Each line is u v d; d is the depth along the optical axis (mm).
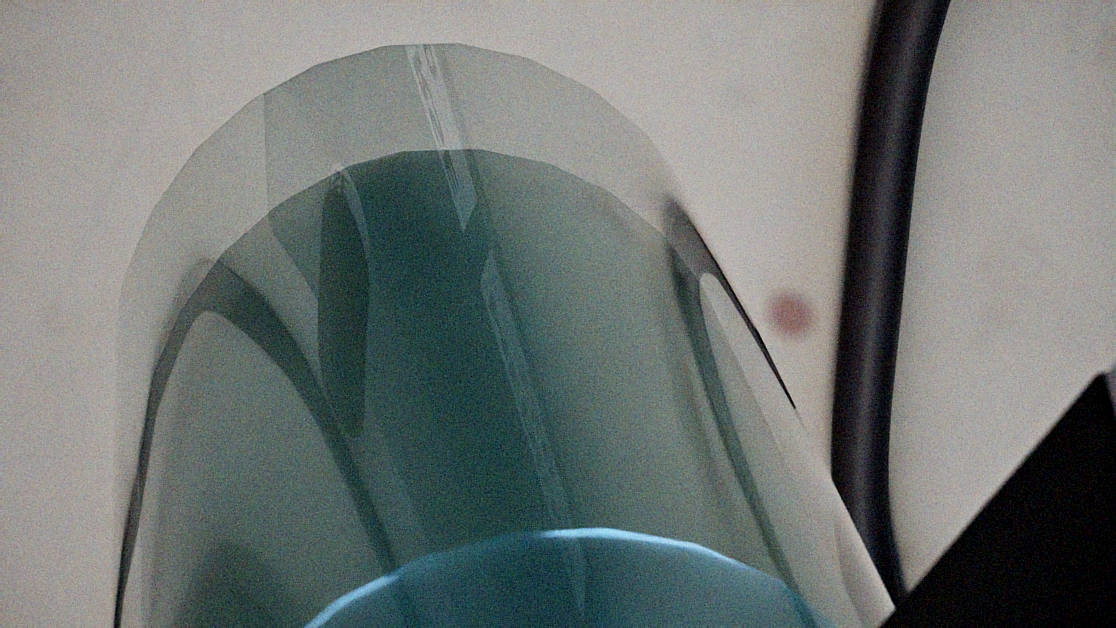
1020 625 54
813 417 194
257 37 195
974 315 186
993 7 177
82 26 199
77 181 205
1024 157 181
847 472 190
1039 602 54
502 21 189
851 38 181
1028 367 187
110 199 205
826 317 190
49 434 216
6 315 212
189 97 199
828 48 182
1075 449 57
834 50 182
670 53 186
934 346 188
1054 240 182
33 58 202
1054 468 57
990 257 184
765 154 186
